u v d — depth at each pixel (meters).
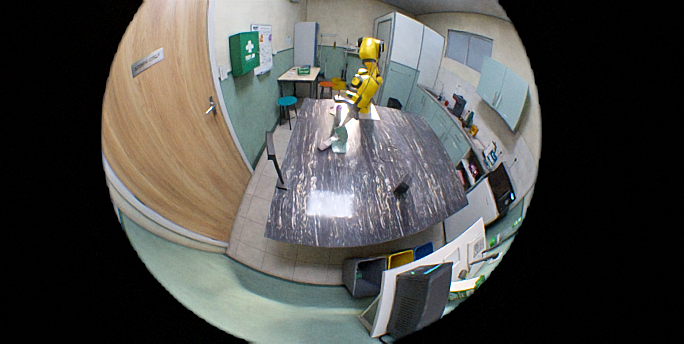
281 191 0.621
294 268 0.662
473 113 0.804
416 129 1.103
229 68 0.805
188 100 0.467
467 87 0.938
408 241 0.791
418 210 0.503
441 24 1.026
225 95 0.848
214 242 0.511
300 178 0.693
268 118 1.809
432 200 0.529
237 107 1.055
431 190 0.587
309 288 0.426
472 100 0.868
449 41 1.069
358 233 0.460
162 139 0.280
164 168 0.277
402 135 1.016
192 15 0.202
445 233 0.646
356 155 0.837
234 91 0.960
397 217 0.499
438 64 1.567
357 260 0.533
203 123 0.644
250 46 0.835
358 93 0.683
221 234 0.657
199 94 0.558
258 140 1.573
